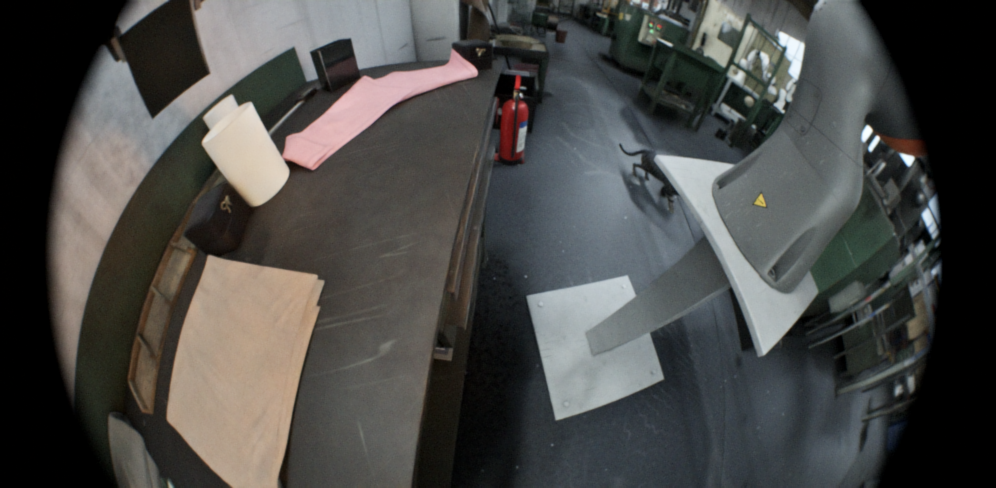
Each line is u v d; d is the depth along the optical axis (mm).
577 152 1560
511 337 944
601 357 891
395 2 729
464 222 279
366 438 123
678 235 1237
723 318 971
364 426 127
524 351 917
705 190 295
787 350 824
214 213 152
